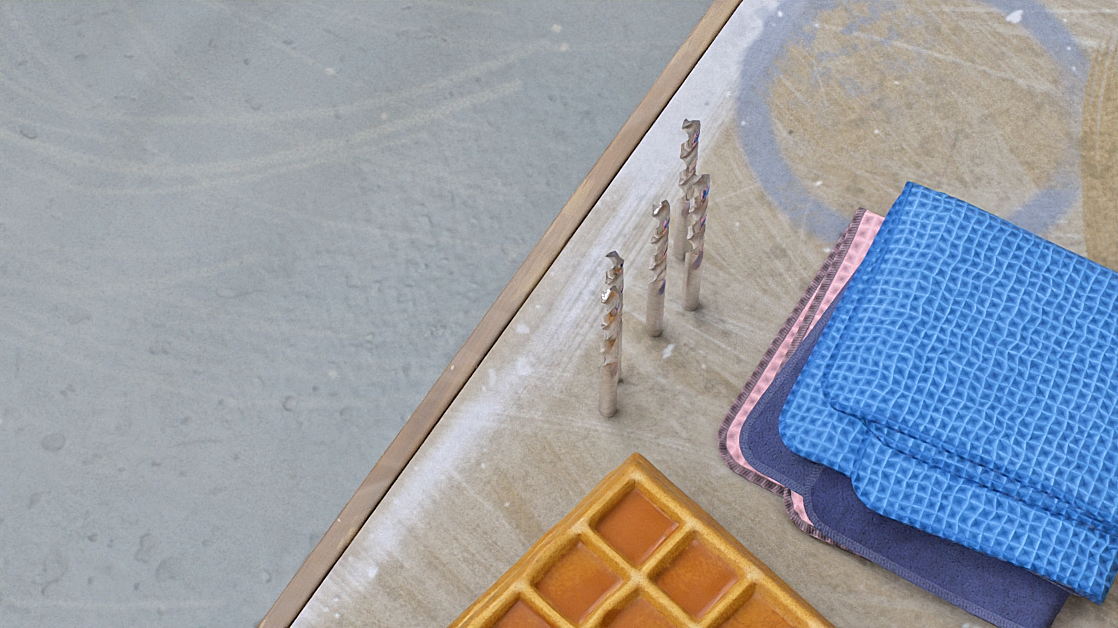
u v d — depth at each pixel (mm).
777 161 1093
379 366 2060
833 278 1049
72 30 2266
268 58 2244
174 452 2018
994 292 1011
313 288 2104
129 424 2033
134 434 2028
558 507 1000
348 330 2080
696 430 1018
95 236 2138
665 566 923
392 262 2117
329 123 2201
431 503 1002
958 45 1128
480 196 2154
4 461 2016
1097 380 986
